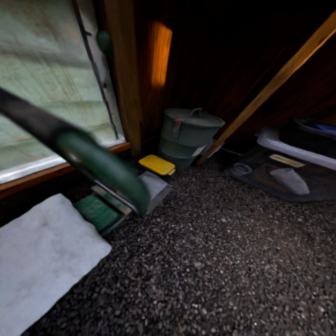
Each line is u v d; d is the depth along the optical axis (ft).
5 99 0.195
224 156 2.953
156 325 0.822
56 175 1.200
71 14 0.658
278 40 1.548
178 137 1.466
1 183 0.946
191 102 2.526
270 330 0.886
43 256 0.682
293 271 1.201
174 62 1.543
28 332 0.738
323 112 1.807
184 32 1.334
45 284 0.603
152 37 1.122
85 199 1.026
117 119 1.406
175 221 1.432
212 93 2.434
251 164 2.545
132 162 2.232
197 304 0.937
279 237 1.475
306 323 0.939
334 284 1.167
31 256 0.681
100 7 0.652
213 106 2.617
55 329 0.760
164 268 1.079
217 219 1.547
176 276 1.038
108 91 1.112
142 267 1.060
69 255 0.662
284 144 1.331
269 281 1.107
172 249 1.196
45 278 0.619
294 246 1.413
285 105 1.977
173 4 1.052
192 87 2.289
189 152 1.726
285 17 1.258
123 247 1.165
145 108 1.771
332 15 0.643
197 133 1.342
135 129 1.619
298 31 1.277
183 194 1.784
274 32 1.360
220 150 3.160
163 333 0.807
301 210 1.884
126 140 1.770
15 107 0.178
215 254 1.226
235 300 0.982
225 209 1.675
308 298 1.061
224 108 2.526
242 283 1.075
